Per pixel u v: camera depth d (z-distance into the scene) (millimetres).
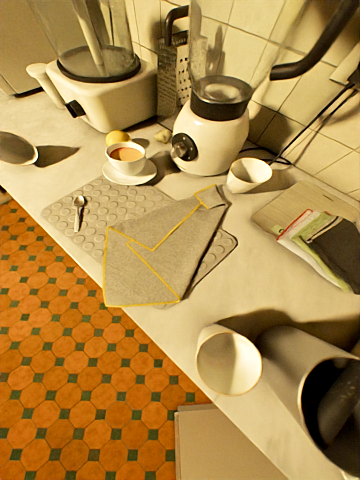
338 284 307
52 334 1004
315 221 347
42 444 826
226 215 373
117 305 296
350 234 333
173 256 326
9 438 831
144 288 303
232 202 387
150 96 419
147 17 392
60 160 419
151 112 461
